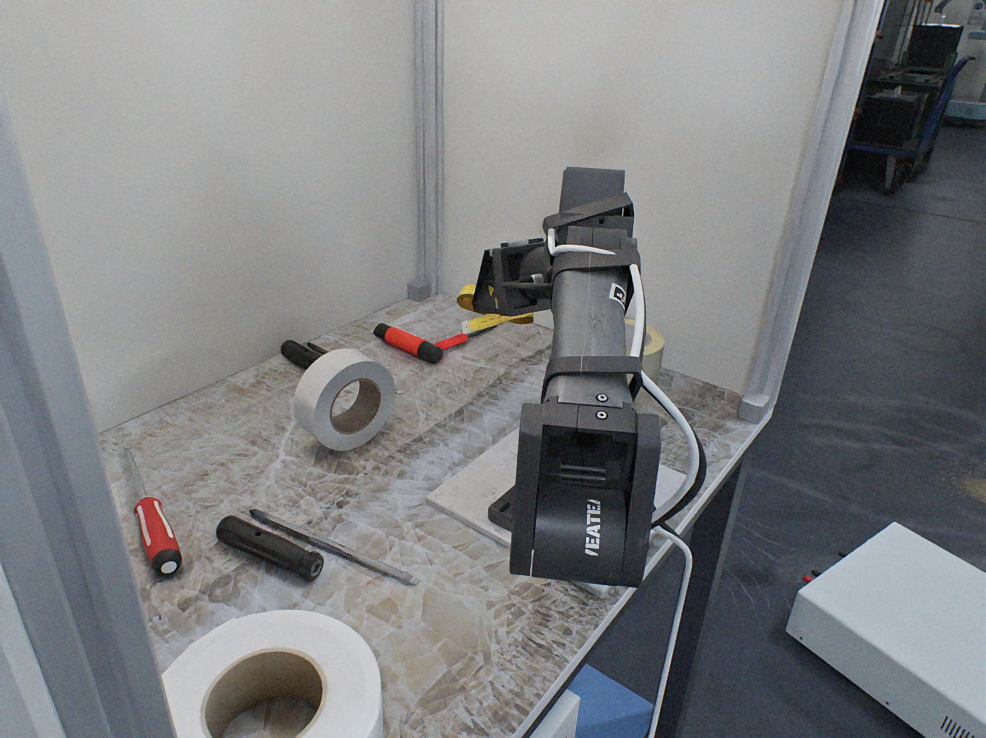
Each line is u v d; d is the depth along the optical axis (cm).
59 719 21.4
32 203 16.4
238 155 88.5
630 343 99.7
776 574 191.5
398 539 71.3
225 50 83.0
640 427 44.4
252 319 98.0
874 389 279.6
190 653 52.6
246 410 90.7
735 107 85.2
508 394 96.2
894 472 233.0
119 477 78.4
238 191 90.1
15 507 18.2
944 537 206.7
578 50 94.3
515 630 62.1
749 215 88.8
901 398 274.3
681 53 86.6
